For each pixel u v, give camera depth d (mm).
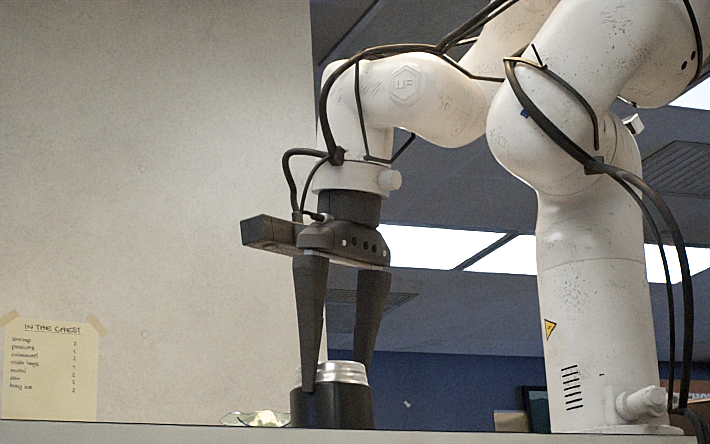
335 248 1394
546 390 8597
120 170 3466
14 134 3394
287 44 3740
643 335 1225
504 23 1446
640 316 1229
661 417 1201
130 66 3557
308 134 3684
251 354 3449
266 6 3751
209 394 3381
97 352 3311
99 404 3277
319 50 4418
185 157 3539
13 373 3225
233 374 3417
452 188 5694
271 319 3495
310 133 3687
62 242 3359
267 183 3600
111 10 3584
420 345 8228
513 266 6749
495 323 7828
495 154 1233
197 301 3439
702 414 1405
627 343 1214
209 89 3619
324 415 1381
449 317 7649
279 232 1444
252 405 3412
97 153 3457
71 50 3512
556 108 1202
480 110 1448
